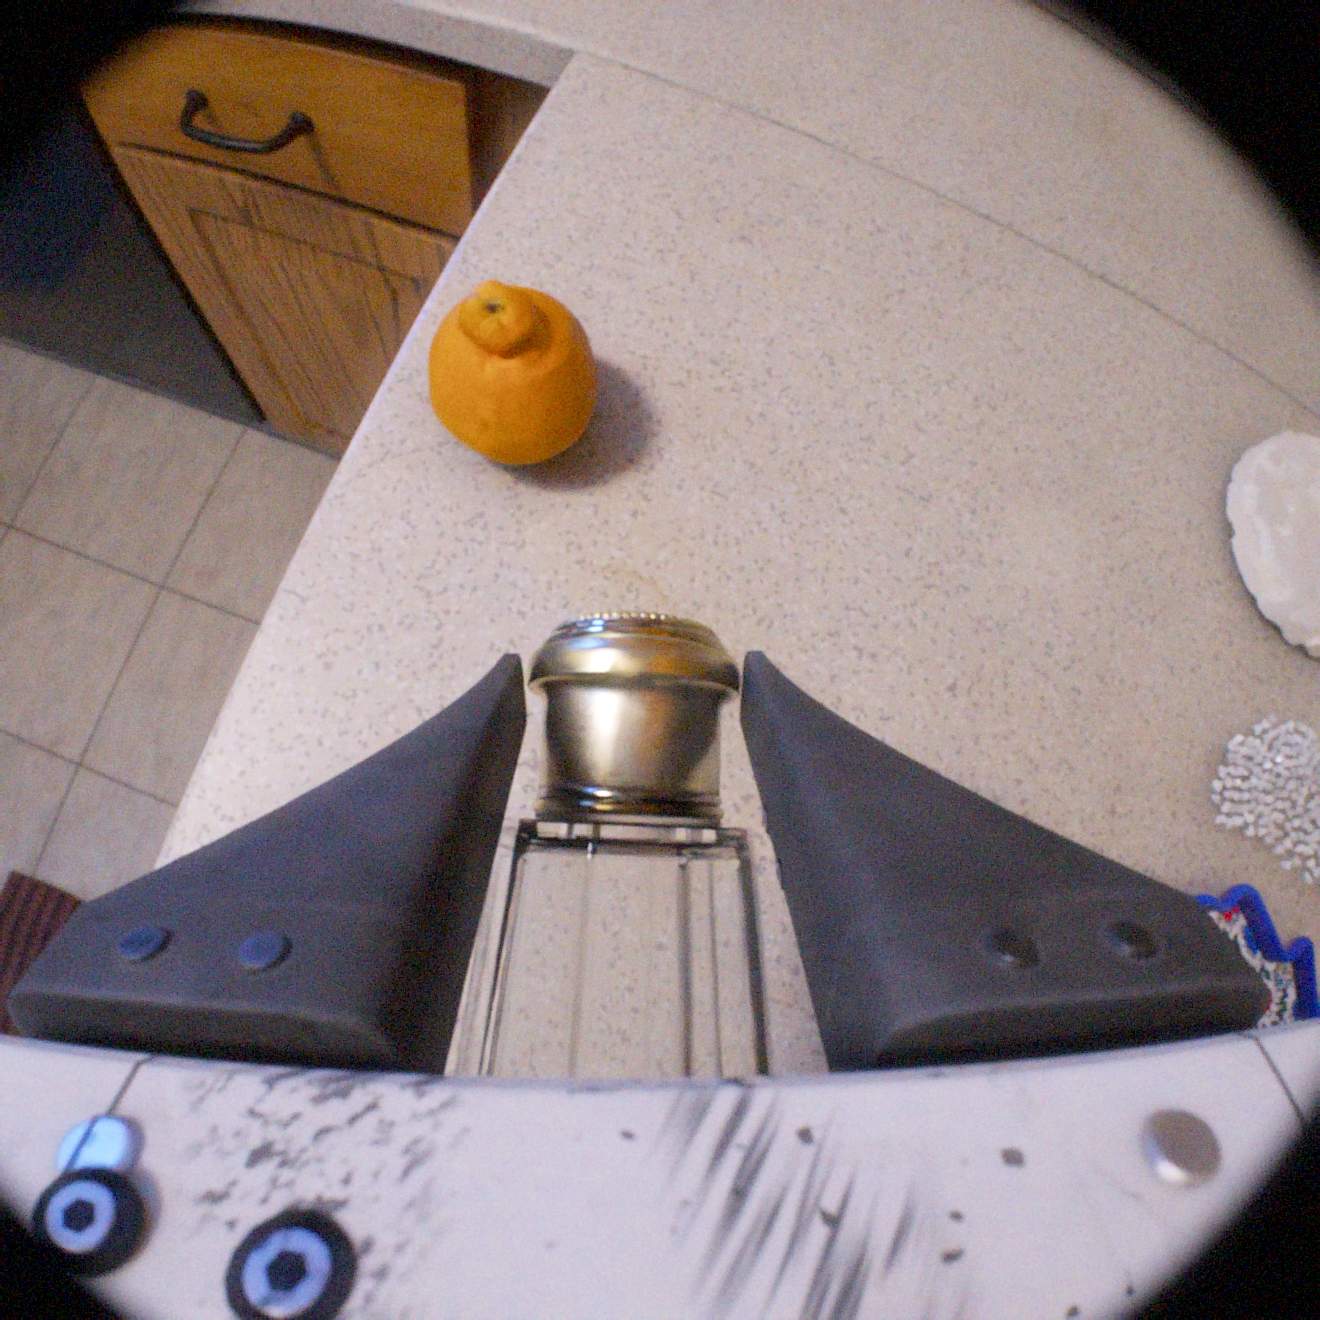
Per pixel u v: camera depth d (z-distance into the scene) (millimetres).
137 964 59
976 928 63
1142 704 337
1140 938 60
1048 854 72
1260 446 357
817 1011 77
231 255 688
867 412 344
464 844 84
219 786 272
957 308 365
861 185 373
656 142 359
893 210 373
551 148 349
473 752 96
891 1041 57
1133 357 380
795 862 89
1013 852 73
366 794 85
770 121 378
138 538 1167
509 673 120
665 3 383
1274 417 392
